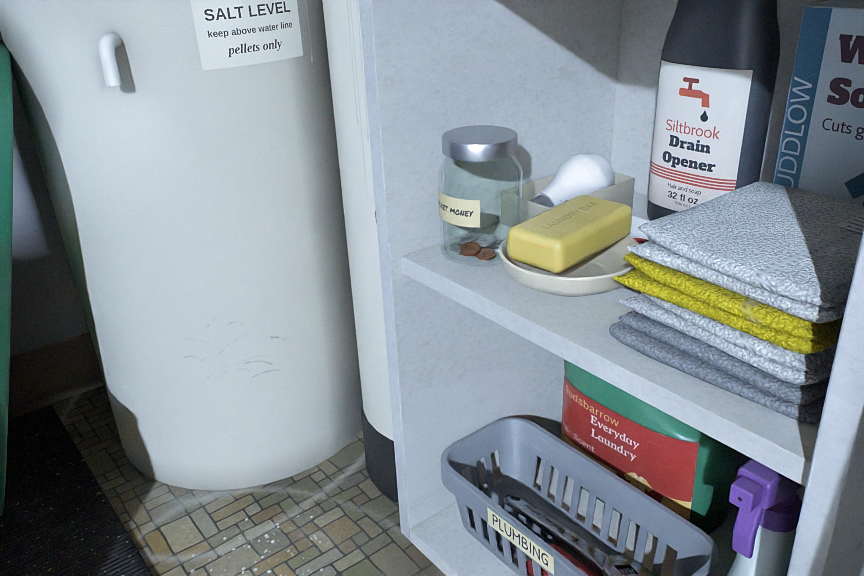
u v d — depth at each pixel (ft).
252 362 3.198
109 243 2.956
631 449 2.641
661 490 2.614
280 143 2.908
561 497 2.777
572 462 2.698
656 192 2.396
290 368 3.298
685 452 2.505
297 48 2.840
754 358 1.549
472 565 2.624
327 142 3.110
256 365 3.212
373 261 2.851
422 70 2.155
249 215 2.936
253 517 3.287
